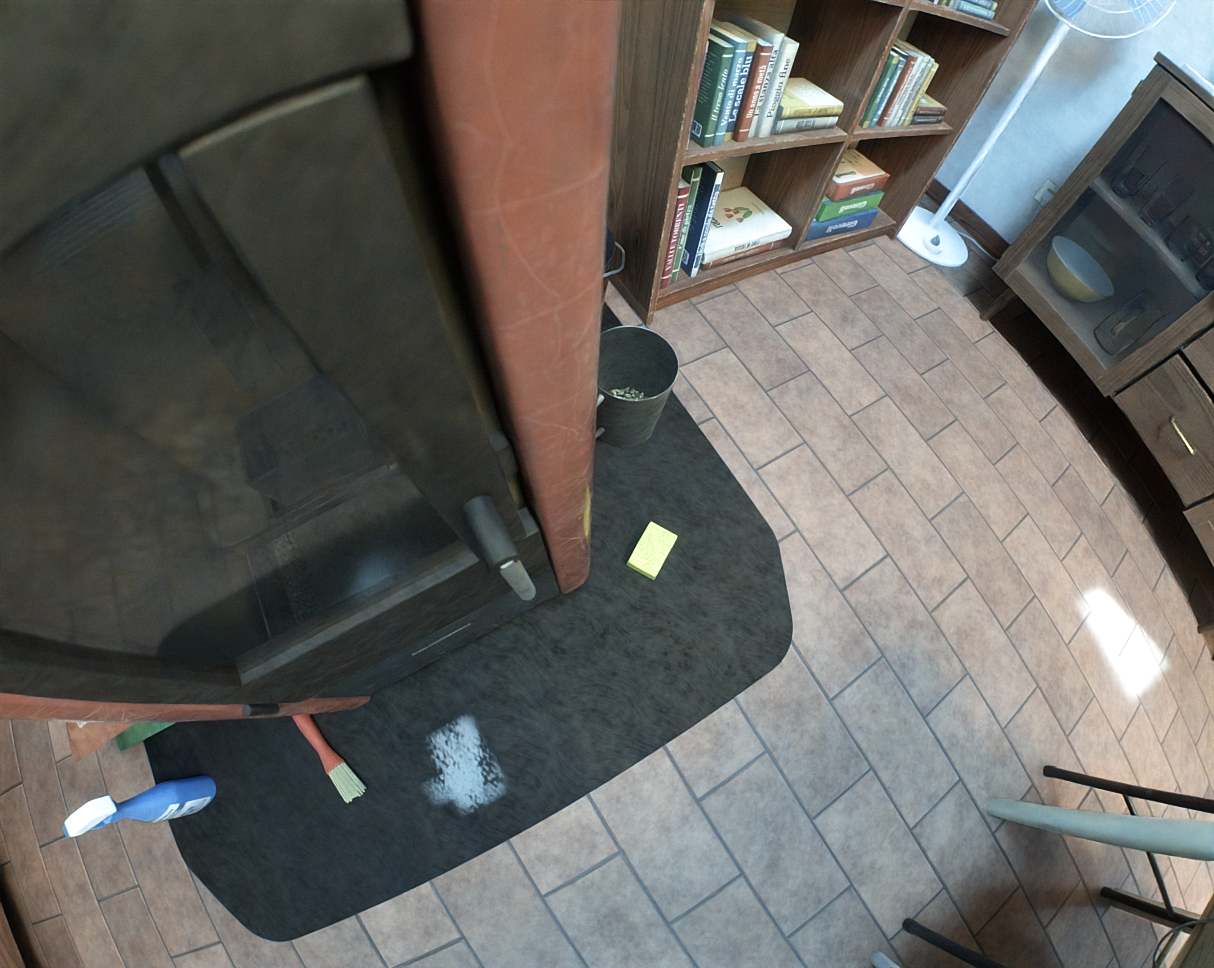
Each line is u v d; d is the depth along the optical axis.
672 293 1.036
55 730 0.576
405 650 0.526
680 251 0.959
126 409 0.325
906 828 0.686
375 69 0.097
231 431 0.430
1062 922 0.598
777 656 0.791
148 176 0.206
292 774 0.638
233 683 0.315
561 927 0.599
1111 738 0.759
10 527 0.176
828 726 0.752
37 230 0.055
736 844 0.668
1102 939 0.570
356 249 0.114
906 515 0.929
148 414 0.346
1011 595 0.878
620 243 0.975
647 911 0.617
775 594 0.835
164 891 0.513
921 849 0.673
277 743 0.654
